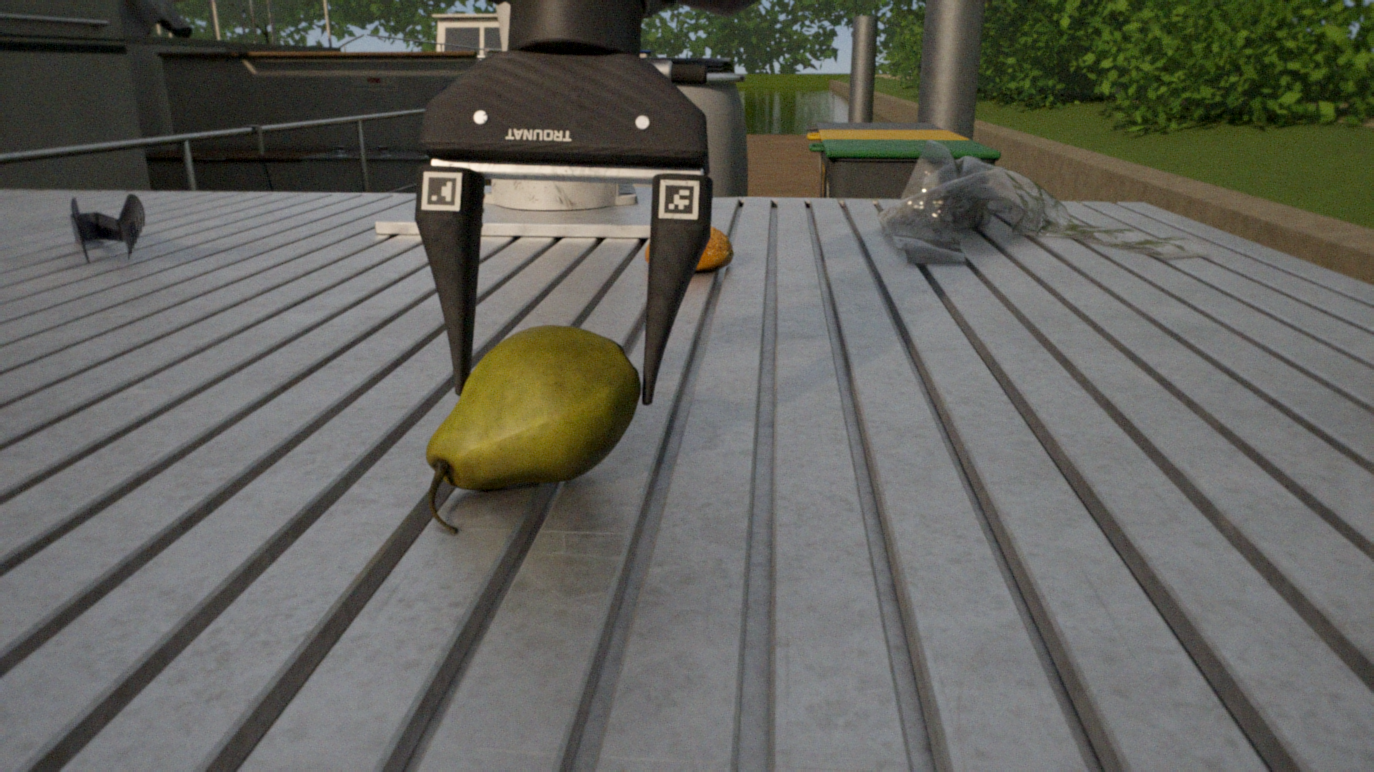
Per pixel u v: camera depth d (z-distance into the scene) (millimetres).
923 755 251
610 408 364
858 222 1050
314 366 550
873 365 542
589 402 359
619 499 374
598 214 1015
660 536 344
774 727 244
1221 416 462
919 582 313
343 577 316
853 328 620
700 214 382
